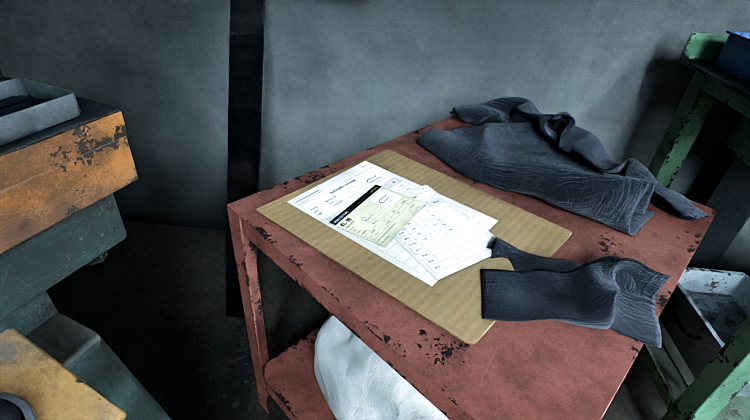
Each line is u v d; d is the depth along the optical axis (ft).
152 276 4.563
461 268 2.001
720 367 2.778
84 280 4.447
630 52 3.741
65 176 1.306
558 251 2.192
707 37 3.220
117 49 4.067
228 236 3.994
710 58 3.304
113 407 1.268
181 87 4.242
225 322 4.127
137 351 3.792
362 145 4.464
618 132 4.172
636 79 3.870
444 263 2.023
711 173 4.345
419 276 1.943
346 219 2.267
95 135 1.355
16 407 1.177
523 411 1.451
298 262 1.995
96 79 4.257
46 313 1.582
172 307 4.234
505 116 3.522
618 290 1.781
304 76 4.088
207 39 3.953
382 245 2.104
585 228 2.378
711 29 3.583
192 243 5.050
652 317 1.830
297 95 4.203
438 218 2.329
